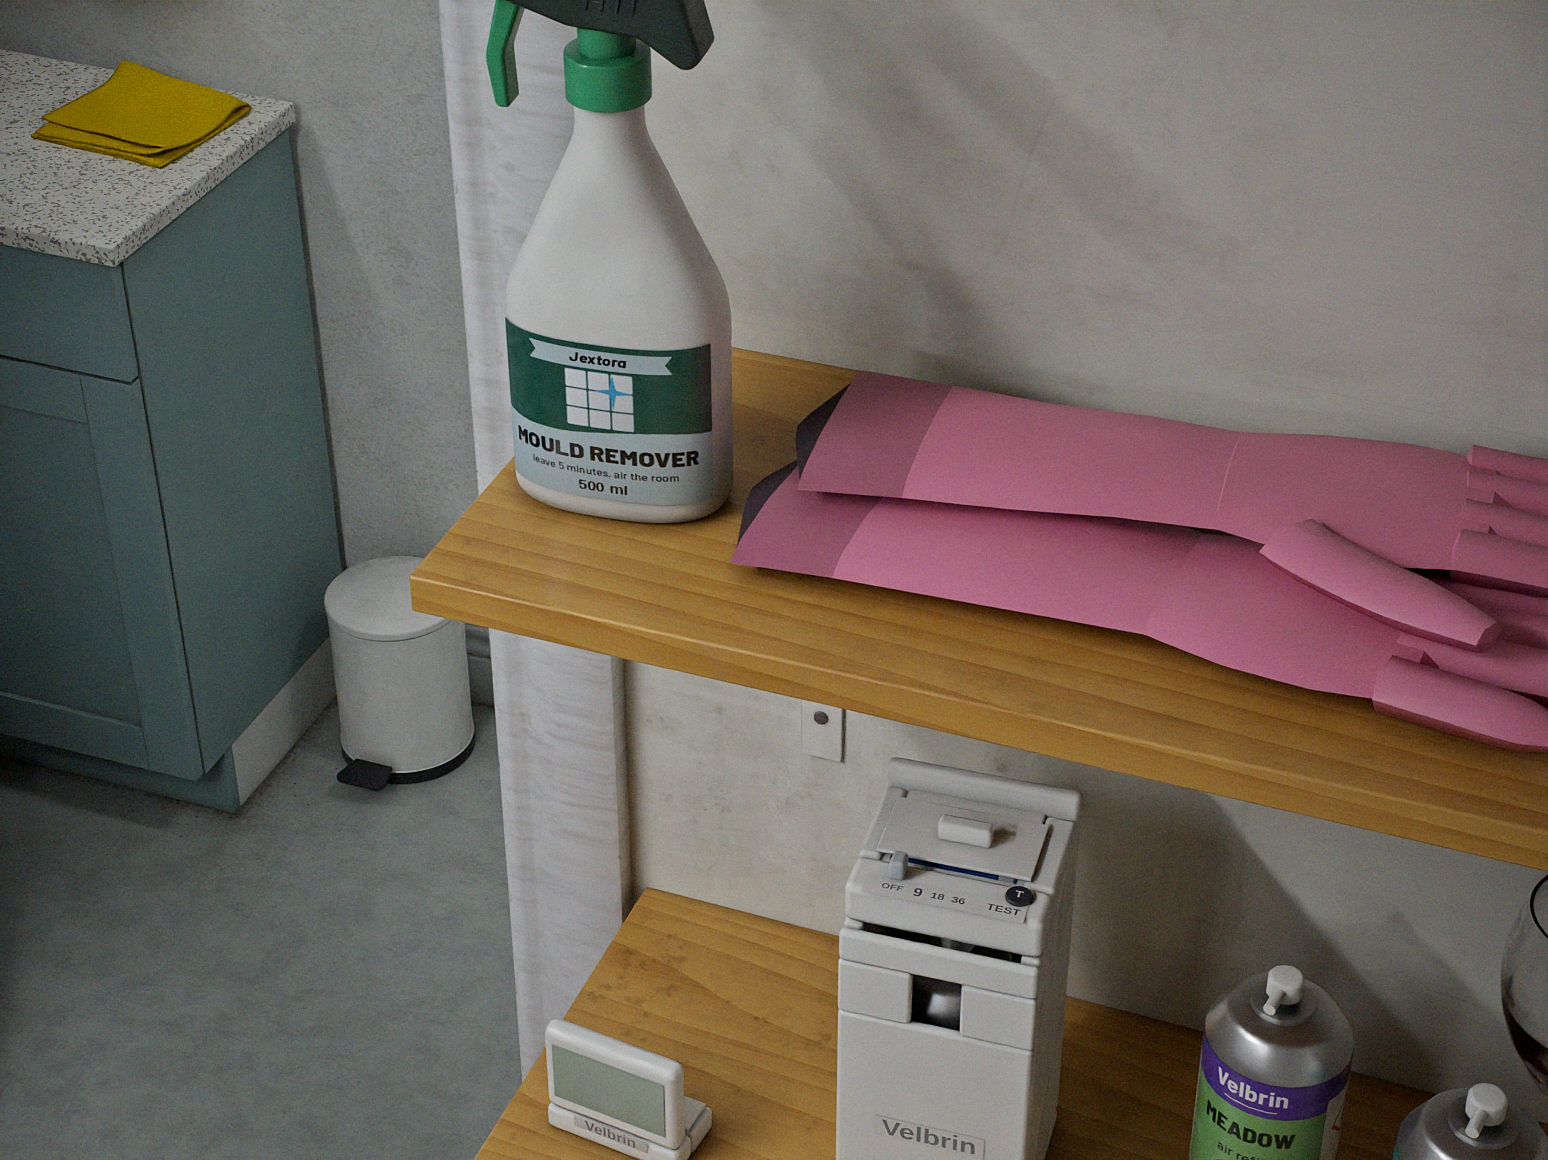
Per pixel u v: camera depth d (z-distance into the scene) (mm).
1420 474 1069
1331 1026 1182
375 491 3479
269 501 3325
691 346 1054
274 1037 3084
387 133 3160
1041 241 1139
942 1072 1188
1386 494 1058
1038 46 1091
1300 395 1135
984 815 1187
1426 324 1096
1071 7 1077
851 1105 1217
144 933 3231
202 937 3224
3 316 2990
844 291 1189
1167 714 998
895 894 1147
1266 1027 1179
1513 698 968
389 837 3371
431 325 3293
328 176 3226
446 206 3186
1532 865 953
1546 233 1058
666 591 1066
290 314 3278
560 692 1363
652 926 1416
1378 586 1000
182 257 3020
